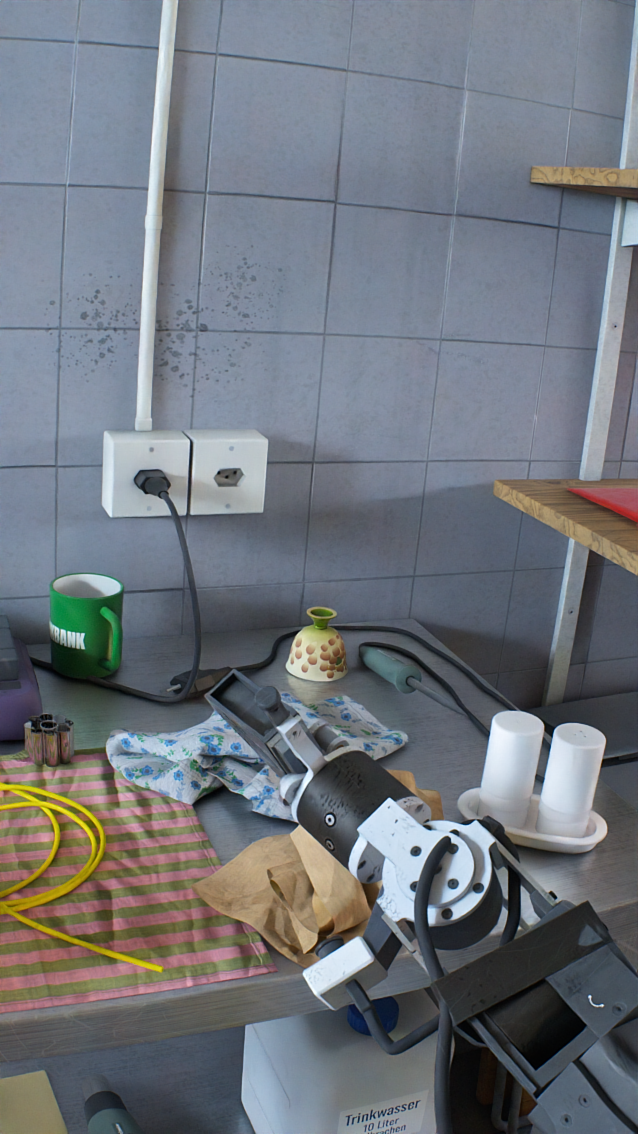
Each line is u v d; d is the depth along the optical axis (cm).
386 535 131.6
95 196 104.9
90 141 102.7
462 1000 46.4
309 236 115.1
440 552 135.5
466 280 124.1
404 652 123.9
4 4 94.5
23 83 98.1
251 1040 122.1
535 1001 46.2
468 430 131.1
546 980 46.7
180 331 113.3
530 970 46.6
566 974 46.2
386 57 111.1
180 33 102.1
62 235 105.0
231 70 105.5
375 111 112.8
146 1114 125.9
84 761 93.9
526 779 86.3
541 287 128.2
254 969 69.4
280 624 130.2
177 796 88.8
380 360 123.4
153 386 114.3
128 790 90.0
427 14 111.0
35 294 106.1
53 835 82.1
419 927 49.0
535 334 130.1
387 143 114.7
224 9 102.8
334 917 69.2
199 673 109.8
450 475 132.2
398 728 106.1
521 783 86.2
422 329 124.1
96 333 109.9
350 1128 107.9
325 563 129.7
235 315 115.1
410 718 108.4
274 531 125.7
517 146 120.6
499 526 137.6
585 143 123.8
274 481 123.5
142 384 113.0
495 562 139.3
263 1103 119.2
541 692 150.1
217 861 81.3
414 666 121.1
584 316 132.0
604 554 113.7
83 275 107.3
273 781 89.6
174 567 122.4
